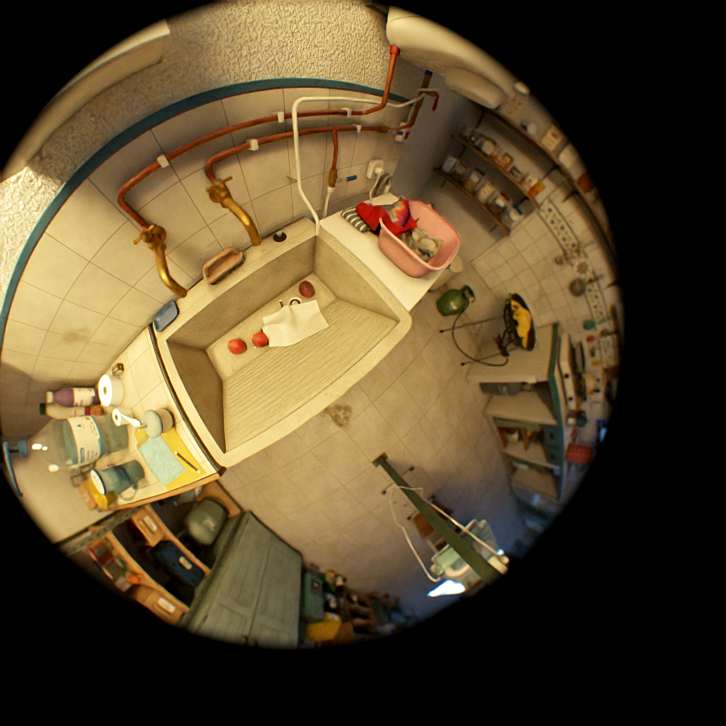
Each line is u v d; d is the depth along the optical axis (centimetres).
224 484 98.5
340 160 41.7
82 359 30.9
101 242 19.7
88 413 33.9
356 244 57.8
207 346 72.1
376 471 97.3
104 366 42.1
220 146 22.2
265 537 67.8
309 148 33.1
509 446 66.6
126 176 14.8
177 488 31.3
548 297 38.2
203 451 36.8
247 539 57.8
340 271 59.4
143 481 30.5
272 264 55.8
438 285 128.2
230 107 15.2
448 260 40.9
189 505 77.9
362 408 116.0
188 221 33.3
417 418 108.3
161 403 40.7
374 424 111.1
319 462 104.4
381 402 116.1
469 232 86.0
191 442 37.0
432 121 31.6
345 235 59.4
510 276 67.4
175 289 27.1
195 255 43.6
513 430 64.8
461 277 117.8
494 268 79.3
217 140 20.6
